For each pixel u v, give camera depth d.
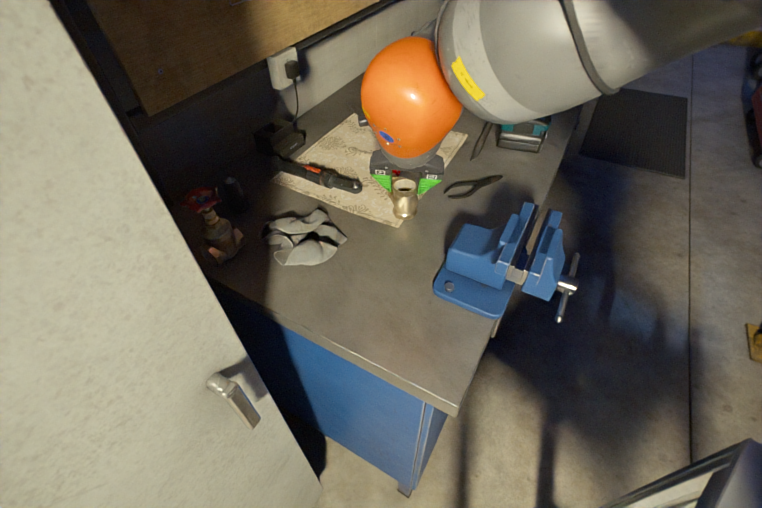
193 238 0.793
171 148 0.983
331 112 1.168
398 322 0.639
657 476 1.210
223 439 0.539
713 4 0.226
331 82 1.482
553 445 1.276
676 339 1.540
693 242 1.912
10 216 0.237
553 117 1.113
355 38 1.520
